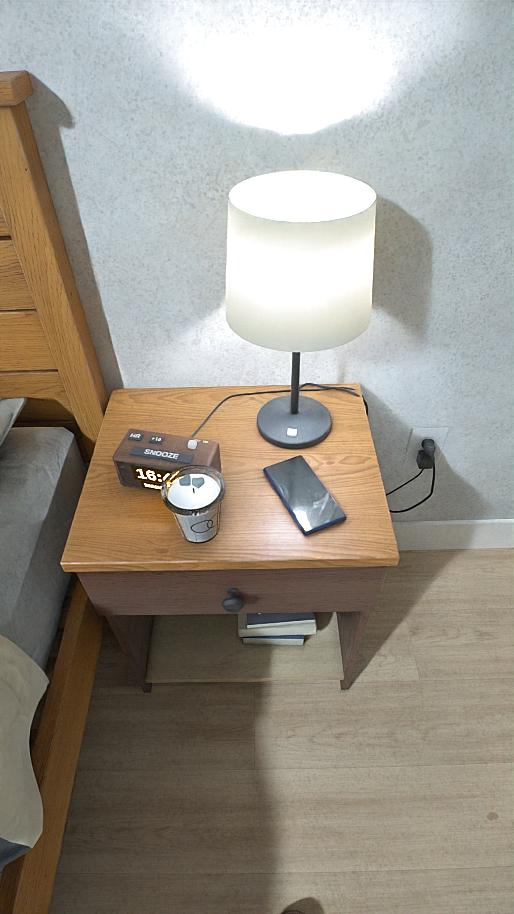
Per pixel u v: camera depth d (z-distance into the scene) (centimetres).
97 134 72.6
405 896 92.4
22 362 94.9
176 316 93.8
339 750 110.2
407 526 137.5
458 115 71.1
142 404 99.6
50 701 84.3
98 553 75.8
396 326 95.6
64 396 100.7
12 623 77.6
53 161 75.0
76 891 93.9
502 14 62.9
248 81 68.2
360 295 68.9
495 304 92.3
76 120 71.2
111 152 74.3
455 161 75.4
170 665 116.4
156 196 78.8
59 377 97.4
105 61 66.4
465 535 140.7
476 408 109.9
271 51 65.8
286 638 117.0
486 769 106.7
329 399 99.3
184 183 77.5
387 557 74.2
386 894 92.7
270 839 99.3
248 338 72.3
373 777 106.4
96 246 84.3
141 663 111.5
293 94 69.3
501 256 85.9
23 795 61.7
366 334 96.8
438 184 77.7
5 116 65.3
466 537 141.4
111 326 95.1
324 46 65.5
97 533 78.3
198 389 102.5
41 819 64.3
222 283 89.2
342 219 60.2
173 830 100.6
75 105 69.9
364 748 110.4
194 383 104.7
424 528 138.2
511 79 67.9
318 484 82.8
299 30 64.2
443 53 65.9
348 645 107.0
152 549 76.1
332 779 106.4
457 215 81.1
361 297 69.3
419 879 94.1
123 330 95.7
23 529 84.7
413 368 102.4
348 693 118.6
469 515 136.6
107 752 110.9
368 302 71.9
